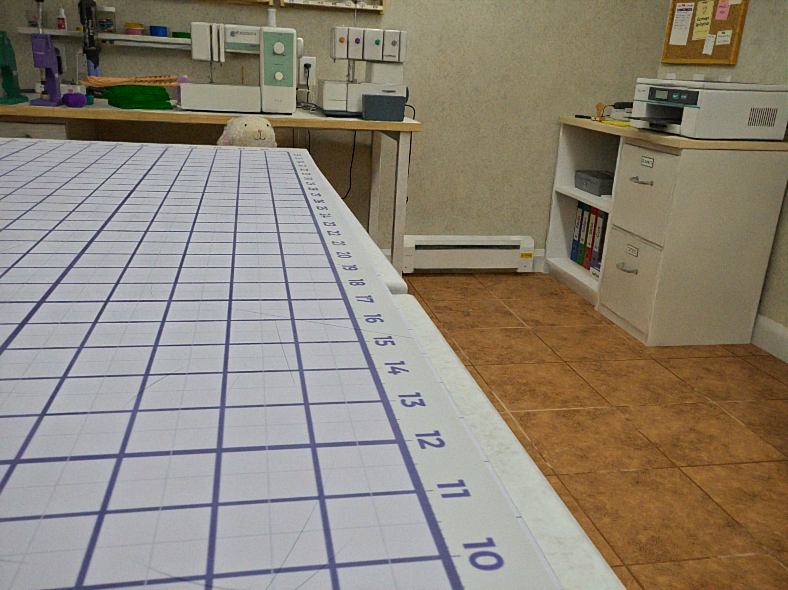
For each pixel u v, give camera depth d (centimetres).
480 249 345.1
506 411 211.2
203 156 72.6
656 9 327.4
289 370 24.9
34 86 286.2
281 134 310.9
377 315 30.7
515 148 334.5
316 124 248.9
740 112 245.6
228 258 37.9
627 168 277.8
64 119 236.8
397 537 16.6
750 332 274.4
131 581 14.8
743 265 264.2
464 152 330.1
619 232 284.0
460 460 19.9
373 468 19.3
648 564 149.6
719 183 251.4
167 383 23.5
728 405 223.4
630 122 283.5
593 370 243.3
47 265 35.0
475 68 319.0
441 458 20.0
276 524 16.8
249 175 63.2
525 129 332.6
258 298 32.0
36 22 274.6
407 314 33.8
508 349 257.0
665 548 154.9
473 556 16.1
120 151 72.5
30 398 22.1
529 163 338.3
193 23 242.9
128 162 66.2
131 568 15.2
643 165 266.7
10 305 29.6
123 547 15.8
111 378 23.6
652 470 184.5
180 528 16.5
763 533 162.2
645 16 327.4
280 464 19.2
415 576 15.4
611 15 324.0
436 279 334.5
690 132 246.7
